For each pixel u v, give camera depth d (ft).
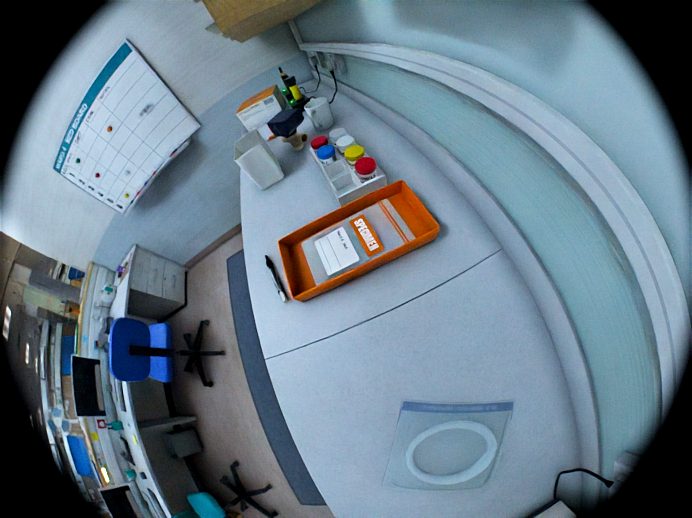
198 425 3.710
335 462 0.737
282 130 1.430
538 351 0.675
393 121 1.420
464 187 1.051
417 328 0.929
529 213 0.663
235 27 0.577
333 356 0.985
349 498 0.610
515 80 0.352
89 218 2.237
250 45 1.781
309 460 0.766
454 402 0.734
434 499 0.499
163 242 4.489
